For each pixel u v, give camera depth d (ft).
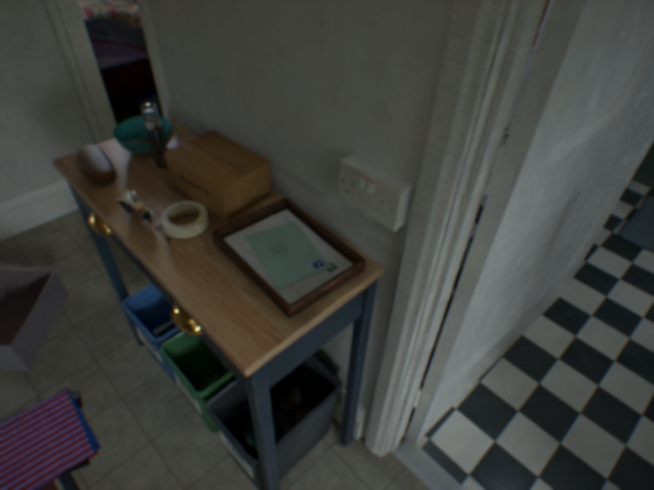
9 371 5.234
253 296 2.765
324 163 3.080
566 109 2.402
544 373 5.416
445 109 2.116
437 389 4.014
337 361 4.396
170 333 4.547
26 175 6.644
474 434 4.848
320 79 2.723
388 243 2.977
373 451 4.641
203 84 3.789
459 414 5.007
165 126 4.025
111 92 8.453
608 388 5.296
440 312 3.177
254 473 3.979
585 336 5.829
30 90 6.123
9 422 4.787
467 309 3.236
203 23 3.364
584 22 1.965
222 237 3.100
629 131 3.732
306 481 4.464
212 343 2.825
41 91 6.222
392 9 2.139
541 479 4.538
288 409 4.673
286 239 3.072
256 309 2.693
